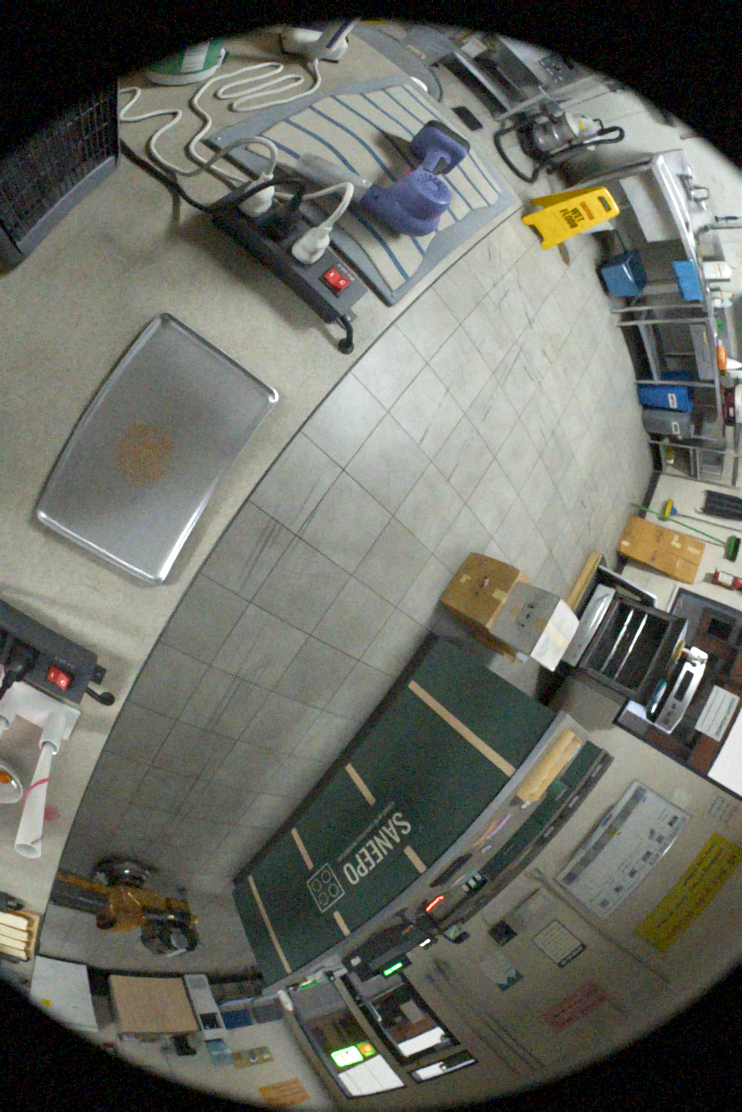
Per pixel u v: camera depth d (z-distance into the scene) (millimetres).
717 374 1688
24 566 275
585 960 1322
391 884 1205
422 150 281
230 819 1645
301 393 381
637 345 2430
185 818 1492
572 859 2022
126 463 308
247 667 1440
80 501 292
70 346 237
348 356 393
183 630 1255
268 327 336
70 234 180
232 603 1328
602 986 1041
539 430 1930
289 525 1354
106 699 352
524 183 1303
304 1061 1456
